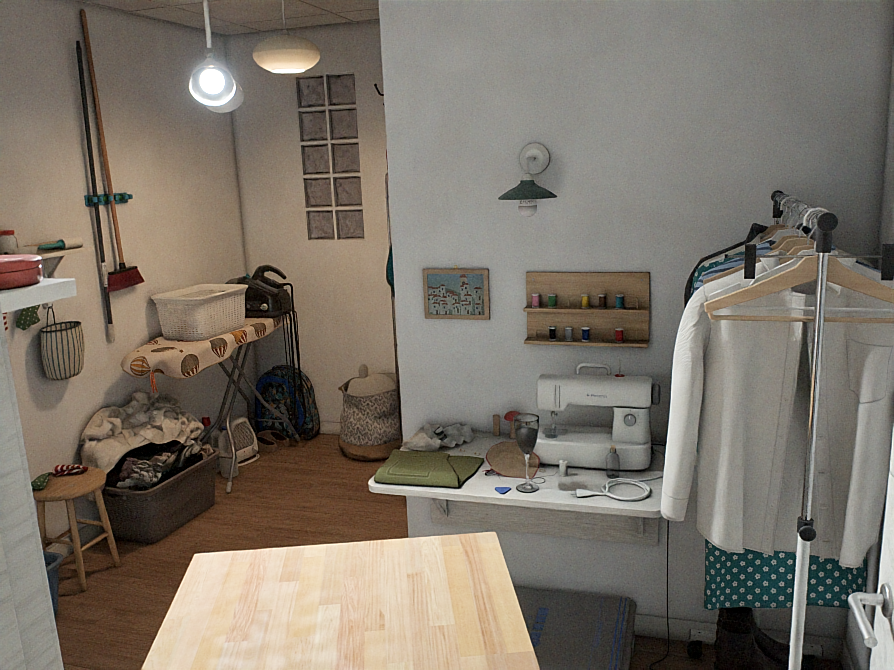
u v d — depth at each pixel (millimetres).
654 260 2545
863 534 1742
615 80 2459
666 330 2583
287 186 4852
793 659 1707
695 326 1793
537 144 2563
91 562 3549
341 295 4906
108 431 3672
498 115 2592
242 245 5014
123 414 3880
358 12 4217
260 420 4987
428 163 2700
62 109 3536
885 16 2203
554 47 2492
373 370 4955
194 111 4487
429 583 1500
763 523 1866
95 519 3806
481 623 1363
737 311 1756
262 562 1607
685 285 2533
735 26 2324
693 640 2784
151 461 3805
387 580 1518
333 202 4785
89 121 3699
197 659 1292
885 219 2260
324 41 4576
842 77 2269
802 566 1655
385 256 4760
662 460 2515
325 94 4647
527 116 2565
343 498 4133
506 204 2650
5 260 753
